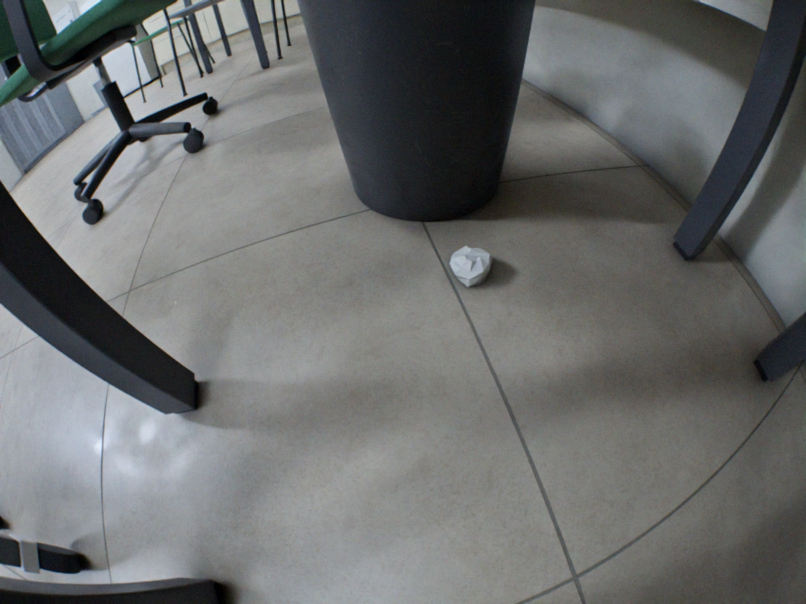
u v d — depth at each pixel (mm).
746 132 177
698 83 286
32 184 1241
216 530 198
